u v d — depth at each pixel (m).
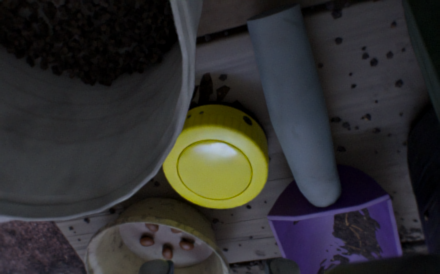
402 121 0.306
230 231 0.386
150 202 0.361
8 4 0.271
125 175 0.222
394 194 0.343
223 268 0.361
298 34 0.249
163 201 0.361
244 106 0.313
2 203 0.236
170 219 0.333
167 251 0.395
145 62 0.297
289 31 0.246
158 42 0.287
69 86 0.299
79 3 0.266
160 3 0.259
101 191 0.229
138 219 0.331
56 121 0.276
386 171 0.332
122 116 0.267
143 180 0.206
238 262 0.415
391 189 0.341
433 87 0.199
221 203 0.326
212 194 0.321
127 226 0.390
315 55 0.286
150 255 0.408
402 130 0.310
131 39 0.282
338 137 0.319
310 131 0.262
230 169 0.305
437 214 0.245
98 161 0.245
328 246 0.372
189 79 0.179
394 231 0.311
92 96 0.292
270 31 0.246
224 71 0.299
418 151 0.282
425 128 0.283
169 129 0.203
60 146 0.263
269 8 0.271
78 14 0.269
